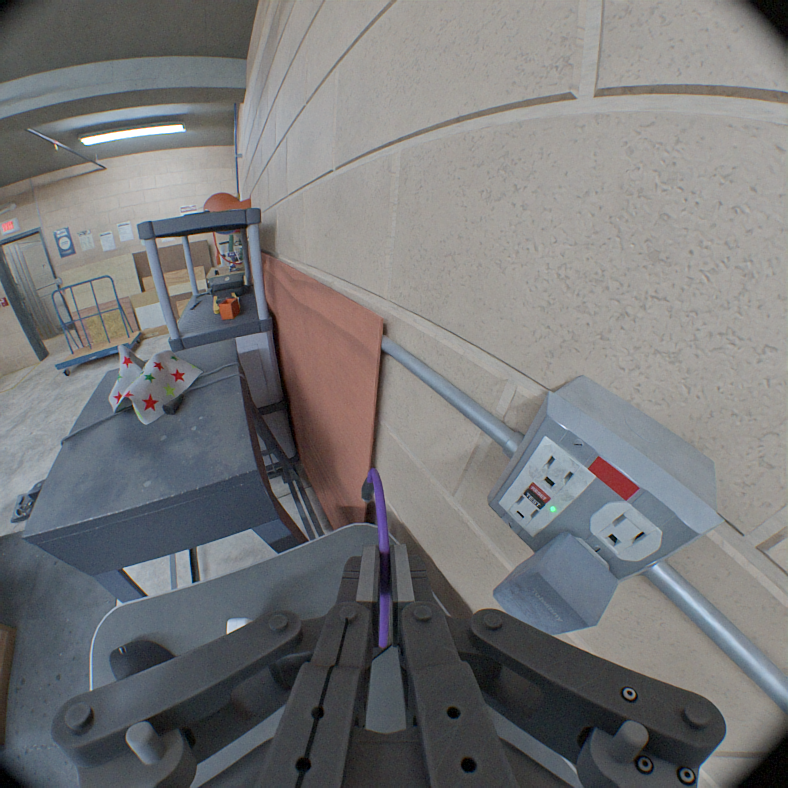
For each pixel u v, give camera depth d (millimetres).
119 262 2447
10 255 1966
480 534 277
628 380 114
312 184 453
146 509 310
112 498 293
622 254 98
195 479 362
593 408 107
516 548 223
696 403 80
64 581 607
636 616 107
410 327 299
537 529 126
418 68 148
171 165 2321
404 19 124
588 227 109
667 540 62
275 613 52
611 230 98
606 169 86
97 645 166
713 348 69
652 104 51
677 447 82
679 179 58
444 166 179
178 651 207
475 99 126
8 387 1724
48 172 1333
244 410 522
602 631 132
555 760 108
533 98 96
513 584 107
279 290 887
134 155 1950
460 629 51
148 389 452
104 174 1846
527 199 134
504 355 195
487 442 240
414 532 442
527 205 136
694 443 83
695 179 52
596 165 89
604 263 109
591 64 60
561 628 79
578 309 132
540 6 53
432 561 415
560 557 93
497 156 137
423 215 223
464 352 237
